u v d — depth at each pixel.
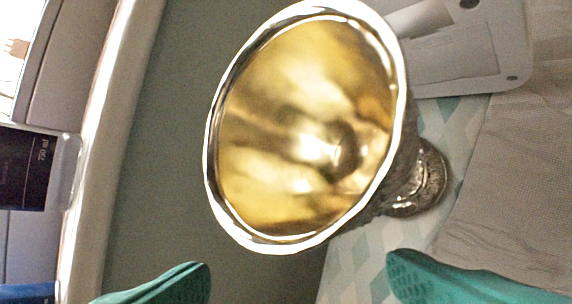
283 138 0.127
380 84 0.094
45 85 0.241
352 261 0.199
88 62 0.270
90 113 0.212
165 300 0.058
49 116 0.249
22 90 0.228
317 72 0.106
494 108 0.146
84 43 0.263
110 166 0.164
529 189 0.128
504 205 0.135
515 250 0.127
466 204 0.147
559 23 0.123
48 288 0.197
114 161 0.166
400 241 0.176
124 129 0.168
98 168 0.158
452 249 0.150
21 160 0.162
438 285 0.053
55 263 0.269
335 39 0.082
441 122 0.170
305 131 0.132
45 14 0.230
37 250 0.253
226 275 0.291
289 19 0.079
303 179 0.128
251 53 0.092
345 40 0.079
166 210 0.224
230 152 0.105
